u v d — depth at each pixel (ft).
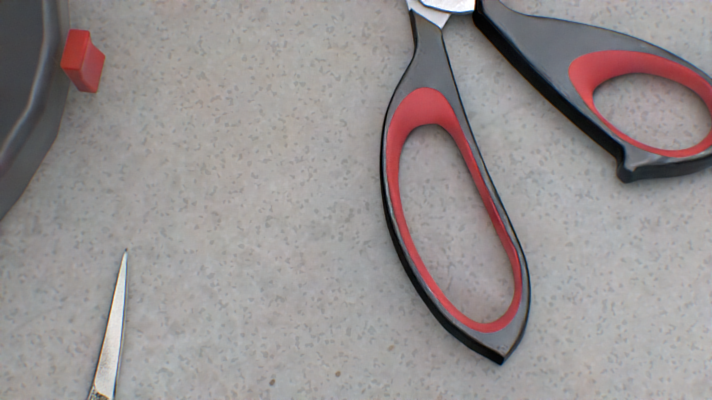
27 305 1.654
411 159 1.700
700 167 1.671
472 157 1.661
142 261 1.668
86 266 1.666
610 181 1.695
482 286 1.663
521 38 1.696
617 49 1.693
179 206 1.685
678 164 1.660
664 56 1.691
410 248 1.634
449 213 1.684
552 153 1.703
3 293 1.658
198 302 1.657
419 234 1.678
